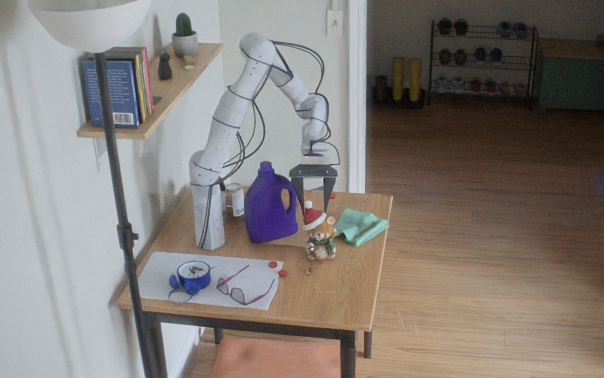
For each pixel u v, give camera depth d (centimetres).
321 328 235.3
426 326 339.2
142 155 260.9
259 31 338.3
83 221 218.9
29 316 190.4
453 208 429.6
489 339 329.7
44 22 155.5
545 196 438.8
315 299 236.5
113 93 206.9
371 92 577.2
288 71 245.7
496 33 539.2
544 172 464.9
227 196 275.1
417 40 571.8
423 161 481.8
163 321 245.2
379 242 264.0
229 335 337.5
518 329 334.9
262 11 333.7
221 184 282.7
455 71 577.9
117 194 183.9
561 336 329.3
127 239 189.3
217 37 338.6
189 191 299.7
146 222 268.5
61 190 204.3
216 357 313.2
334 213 281.3
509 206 429.9
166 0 272.7
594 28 543.1
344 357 238.3
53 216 200.6
